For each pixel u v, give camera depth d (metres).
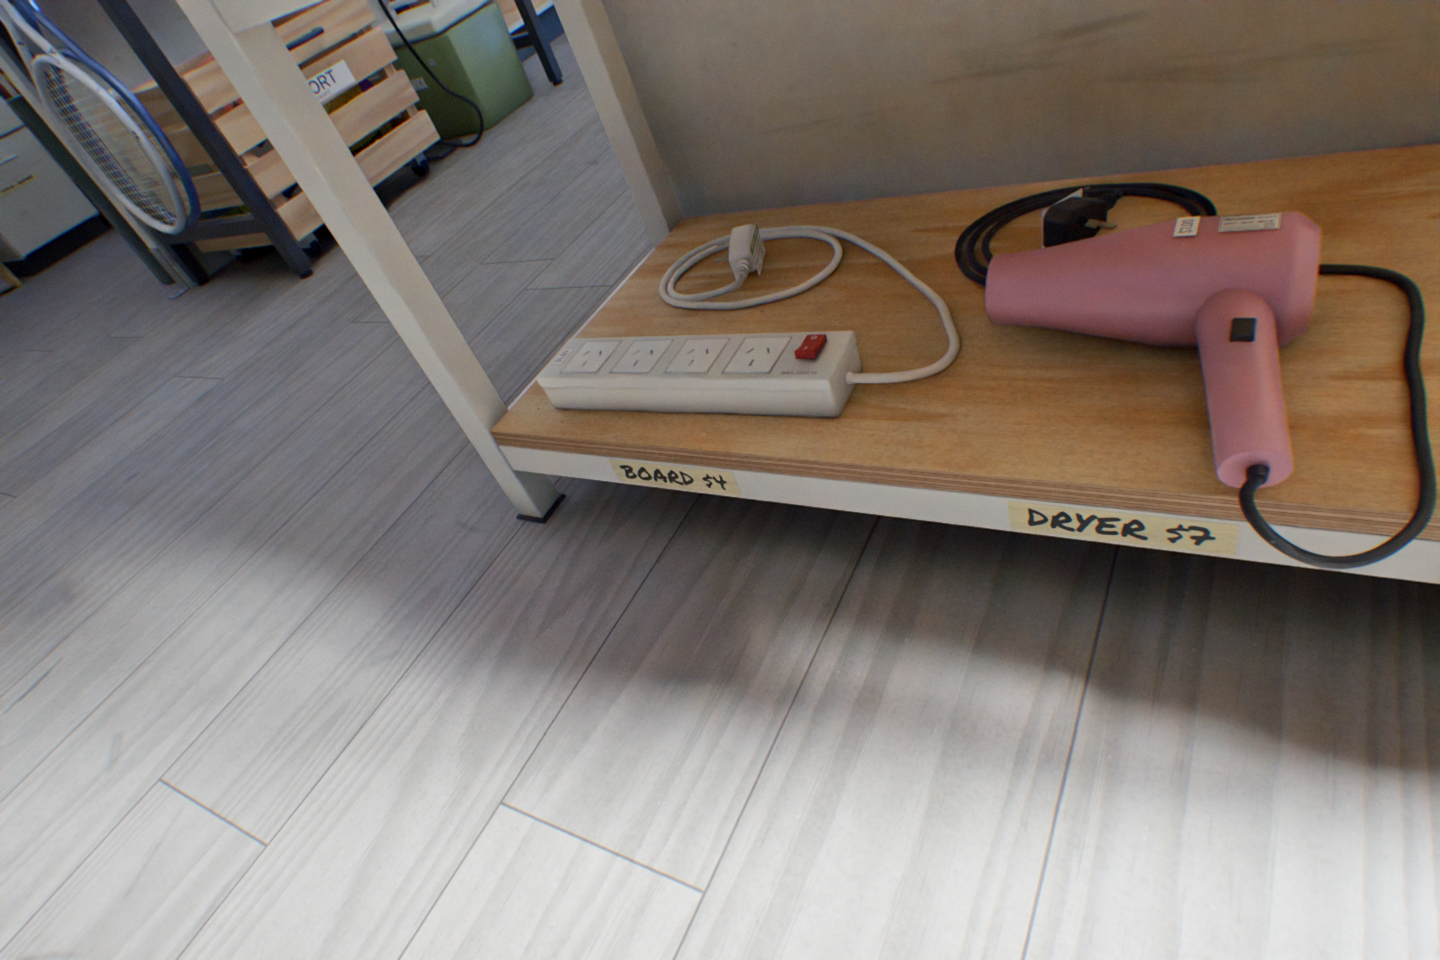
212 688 0.823
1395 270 0.532
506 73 2.180
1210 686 0.499
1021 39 0.714
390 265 0.668
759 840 0.523
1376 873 0.406
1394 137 0.643
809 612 0.643
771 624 0.647
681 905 0.509
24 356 2.050
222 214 1.874
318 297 1.617
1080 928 0.431
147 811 0.726
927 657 0.579
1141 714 0.501
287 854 0.640
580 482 0.871
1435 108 0.619
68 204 2.835
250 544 1.006
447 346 0.722
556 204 1.550
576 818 0.578
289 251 1.696
